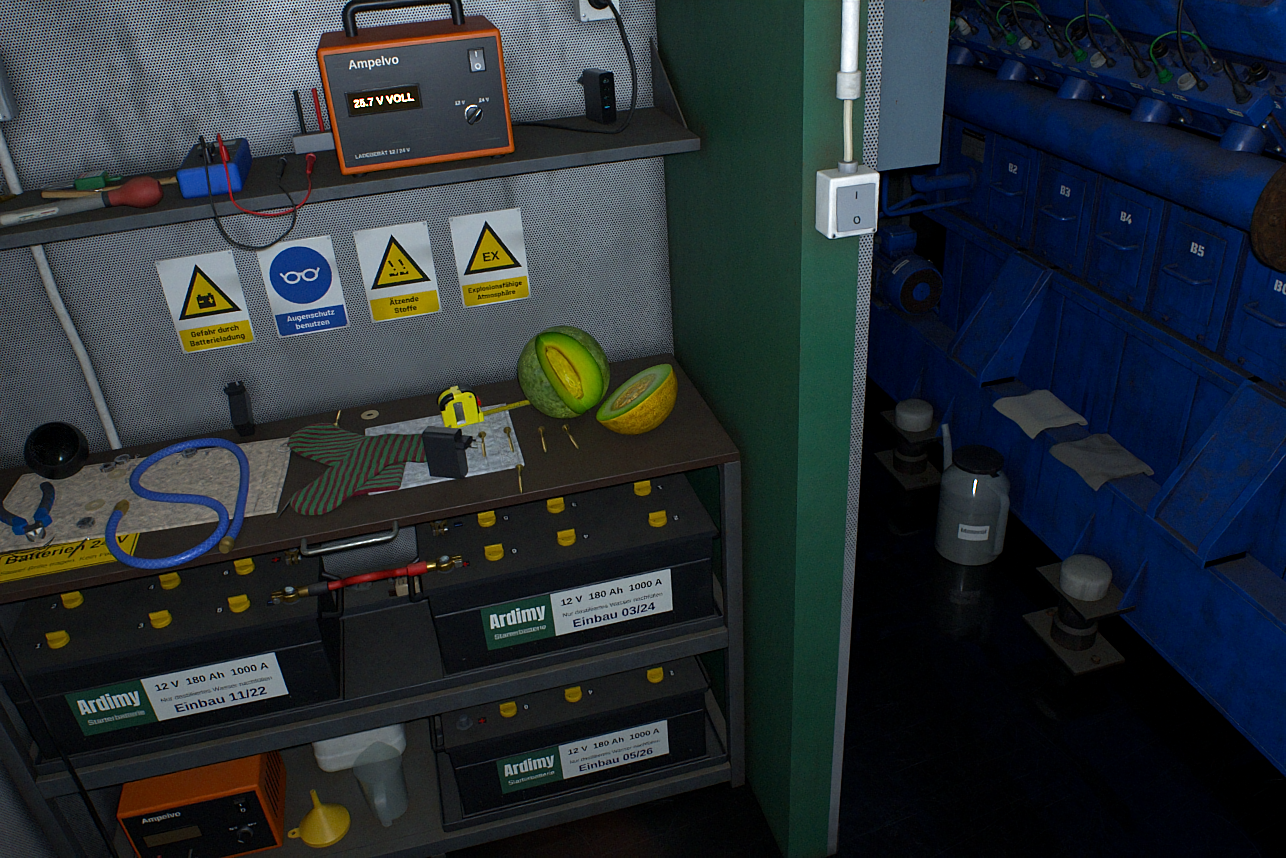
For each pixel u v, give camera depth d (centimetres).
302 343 179.4
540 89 169.1
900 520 281.5
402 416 180.9
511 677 174.3
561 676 176.2
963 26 213.6
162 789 178.4
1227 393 208.5
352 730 169.7
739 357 157.9
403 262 177.2
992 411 264.9
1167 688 218.5
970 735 211.2
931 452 312.2
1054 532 246.3
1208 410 214.9
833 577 152.5
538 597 170.0
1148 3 163.8
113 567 144.8
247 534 150.5
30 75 147.3
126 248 163.3
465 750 182.7
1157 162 170.5
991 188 264.7
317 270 173.7
